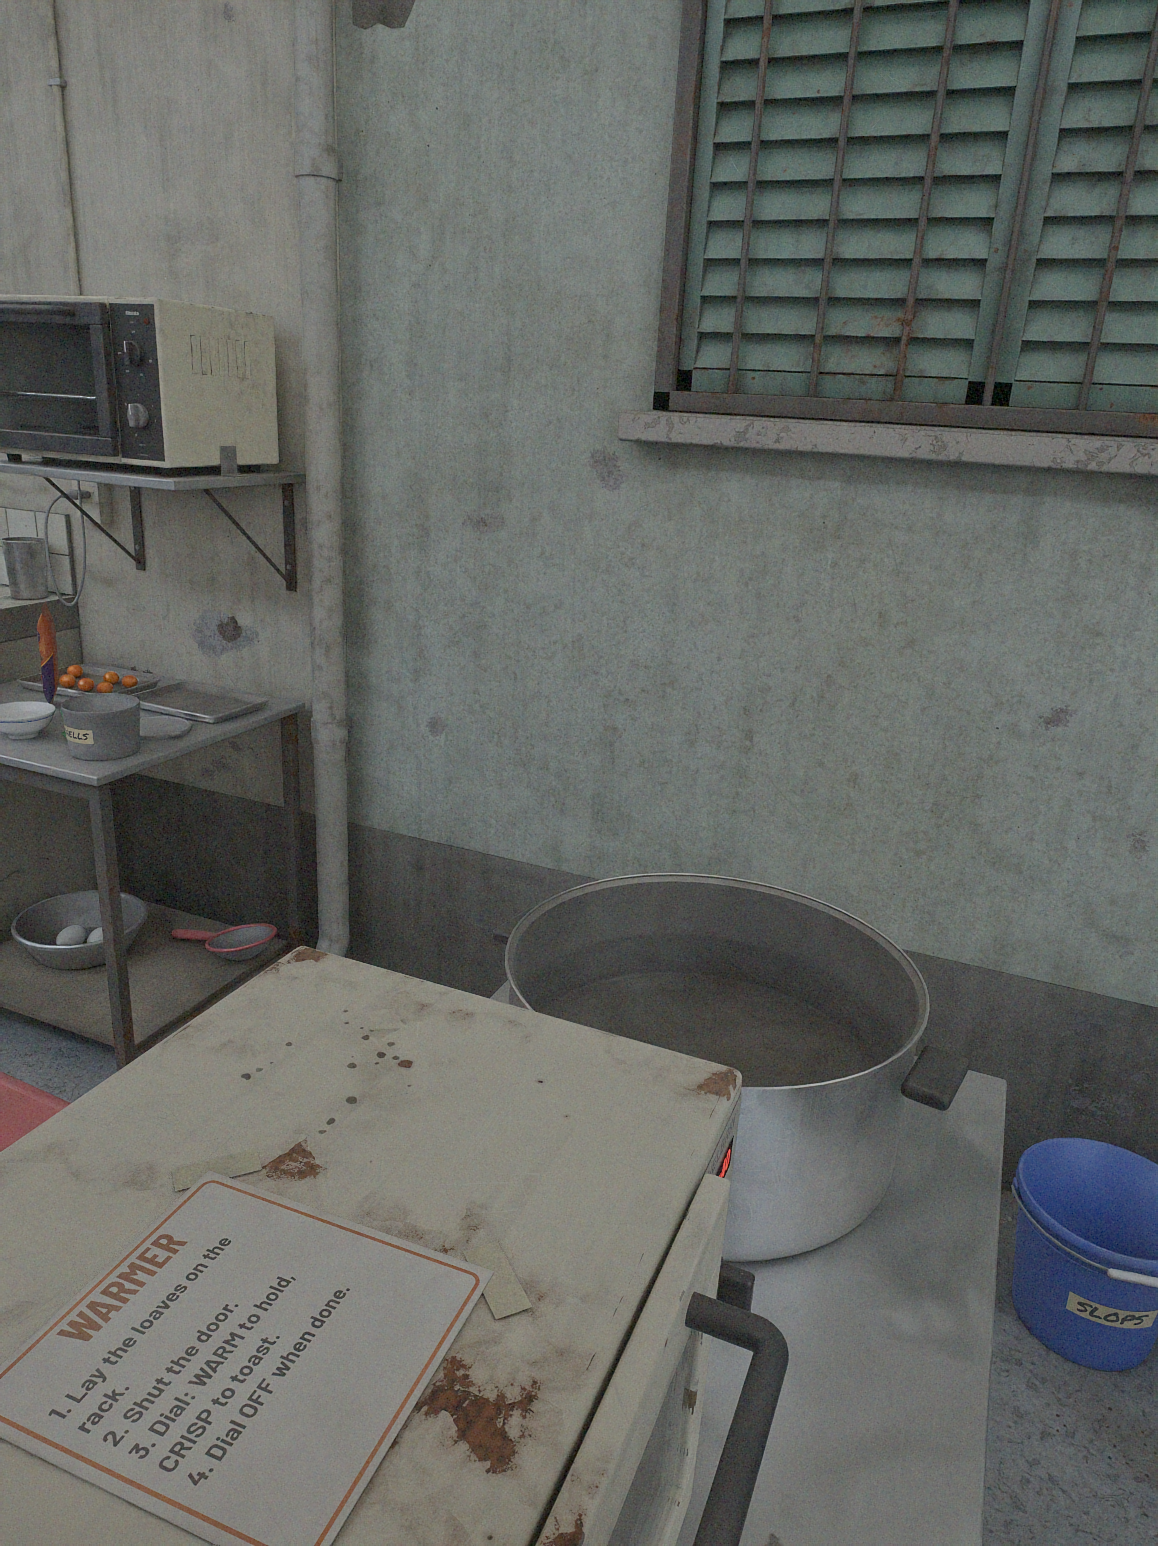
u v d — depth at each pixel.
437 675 2.030
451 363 1.837
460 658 1.998
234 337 1.814
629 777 1.927
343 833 2.149
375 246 1.832
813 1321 0.642
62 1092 1.981
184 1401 0.333
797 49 1.478
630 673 1.869
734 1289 0.511
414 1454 0.322
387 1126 0.466
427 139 1.743
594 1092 0.497
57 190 2.062
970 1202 0.748
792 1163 0.658
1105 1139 1.765
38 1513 0.299
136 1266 0.383
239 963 2.191
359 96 1.768
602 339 1.721
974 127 1.421
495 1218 0.417
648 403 1.721
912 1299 0.662
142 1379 0.340
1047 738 1.623
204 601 2.206
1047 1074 1.773
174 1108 0.470
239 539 2.125
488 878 2.117
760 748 1.812
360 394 1.925
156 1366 0.345
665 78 1.574
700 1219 0.428
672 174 1.565
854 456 1.619
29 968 2.128
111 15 1.908
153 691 2.099
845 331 1.555
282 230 1.894
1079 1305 1.480
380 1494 0.309
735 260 1.601
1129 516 1.496
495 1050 0.525
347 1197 0.423
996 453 1.478
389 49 1.726
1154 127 1.357
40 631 1.937
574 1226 0.415
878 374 1.552
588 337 1.730
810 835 1.820
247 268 1.944
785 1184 0.663
